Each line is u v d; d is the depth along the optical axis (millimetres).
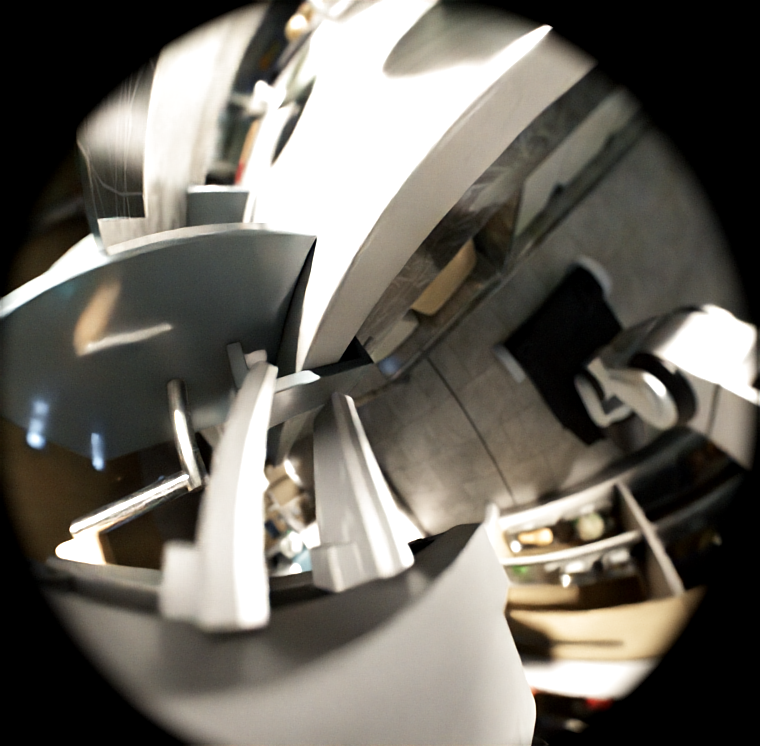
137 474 581
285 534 1147
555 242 301
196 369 76
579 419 345
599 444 340
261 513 3184
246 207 158
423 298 432
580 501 341
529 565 326
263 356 122
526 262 432
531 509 583
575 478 437
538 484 603
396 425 1209
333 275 72
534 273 427
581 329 287
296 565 703
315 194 61
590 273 187
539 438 587
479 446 837
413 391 1044
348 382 168
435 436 1022
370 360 167
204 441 3131
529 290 472
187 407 68
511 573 401
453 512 1062
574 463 445
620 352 135
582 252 232
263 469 3484
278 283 80
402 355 778
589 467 378
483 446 820
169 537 656
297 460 3256
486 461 822
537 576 300
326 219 63
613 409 182
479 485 878
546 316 362
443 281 403
